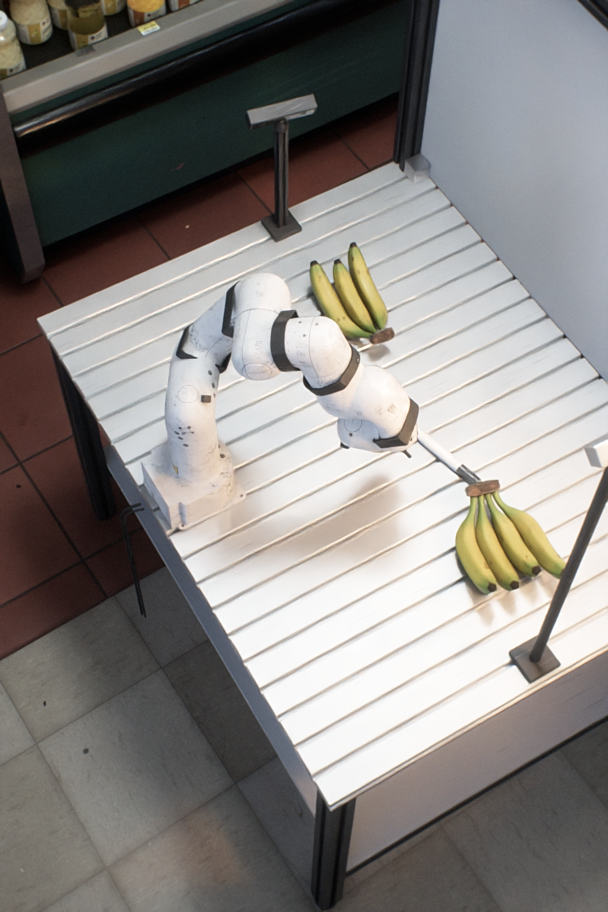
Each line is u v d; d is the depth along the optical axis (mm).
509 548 2153
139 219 3537
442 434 2314
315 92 3401
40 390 3243
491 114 2323
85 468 2852
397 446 1989
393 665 2086
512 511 2191
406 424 1974
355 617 2129
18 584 2966
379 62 3448
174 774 2746
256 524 2220
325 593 2152
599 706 2578
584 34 1993
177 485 2173
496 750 2531
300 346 1842
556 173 2220
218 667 2870
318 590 2168
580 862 2655
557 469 2276
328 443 2304
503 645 2104
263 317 1887
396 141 2604
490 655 2095
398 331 2434
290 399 2353
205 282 2494
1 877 2641
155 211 3550
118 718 2810
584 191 2170
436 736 2025
